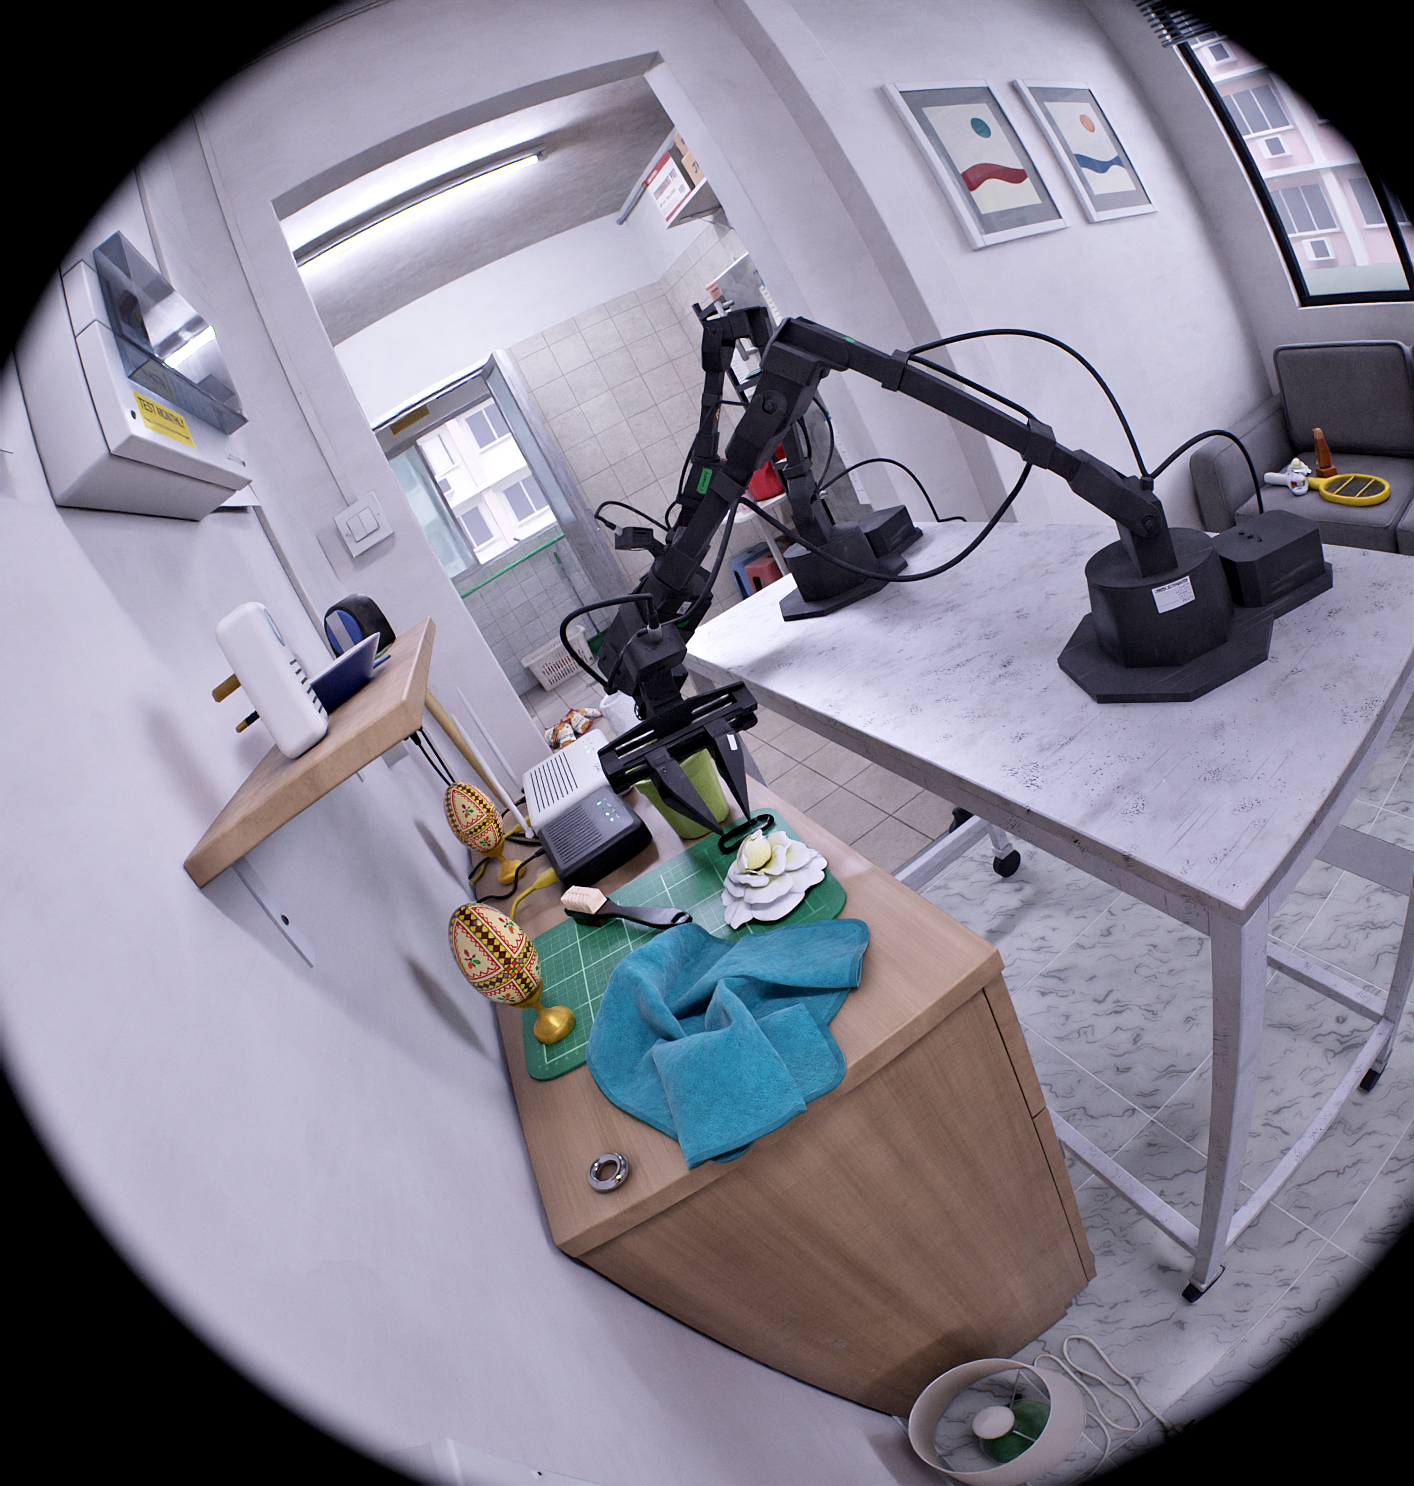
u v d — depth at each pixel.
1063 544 0.906
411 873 0.695
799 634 1.058
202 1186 0.160
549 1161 0.456
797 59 1.178
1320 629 0.490
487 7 0.968
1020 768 0.557
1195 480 1.909
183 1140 0.167
